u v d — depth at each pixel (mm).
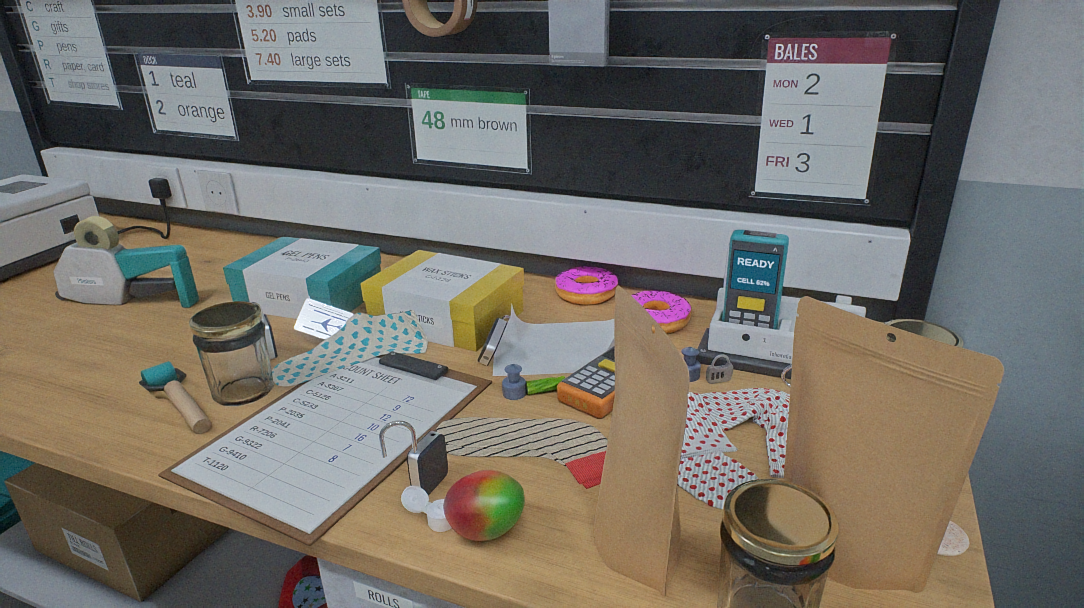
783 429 798
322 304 1041
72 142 1560
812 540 515
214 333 846
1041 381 1027
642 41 1002
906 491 567
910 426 553
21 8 1470
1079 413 1024
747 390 894
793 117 966
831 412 599
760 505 550
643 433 577
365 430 836
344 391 915
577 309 1128
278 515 709
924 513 567
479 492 636
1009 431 1074
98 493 1469
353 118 1246
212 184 1394
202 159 1491
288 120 1304
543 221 1152
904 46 883
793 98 956
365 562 675
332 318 1039
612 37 1016
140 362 1009
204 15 1279
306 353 1015
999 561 1168
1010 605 1193
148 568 1460
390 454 794
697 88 1000
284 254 1172
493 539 655
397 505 726
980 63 846
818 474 618
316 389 921
